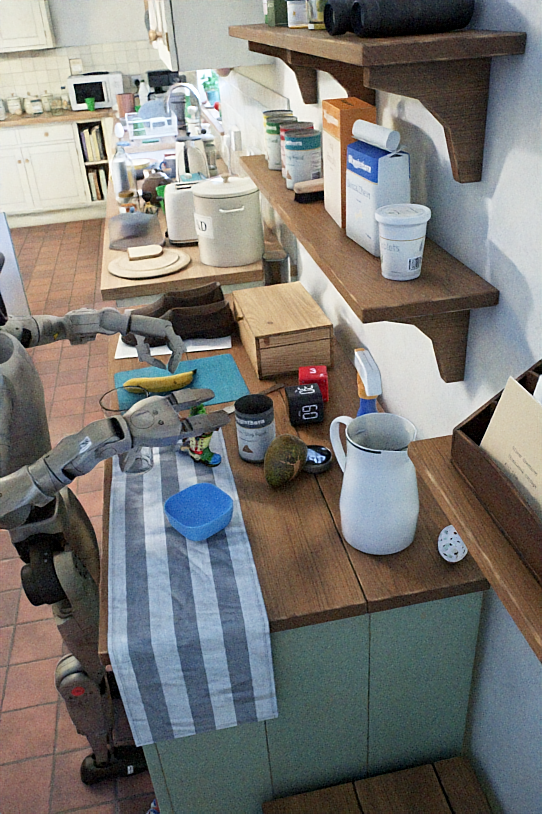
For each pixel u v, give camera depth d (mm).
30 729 1831
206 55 1997
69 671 1506
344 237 1126
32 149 5886
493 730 1142
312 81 1620
